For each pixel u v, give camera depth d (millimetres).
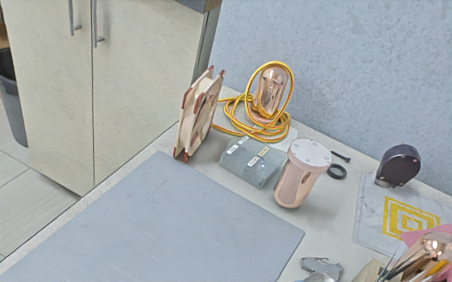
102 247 544
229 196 657
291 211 667
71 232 548
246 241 604
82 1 1001
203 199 640
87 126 1283
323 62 779
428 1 657
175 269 546
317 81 807
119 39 1017
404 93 746
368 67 747
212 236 596
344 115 824
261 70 744
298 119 878
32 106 1353
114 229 567
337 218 679
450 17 657
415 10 669
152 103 1096
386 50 717
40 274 500
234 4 792
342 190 728
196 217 613
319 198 702
